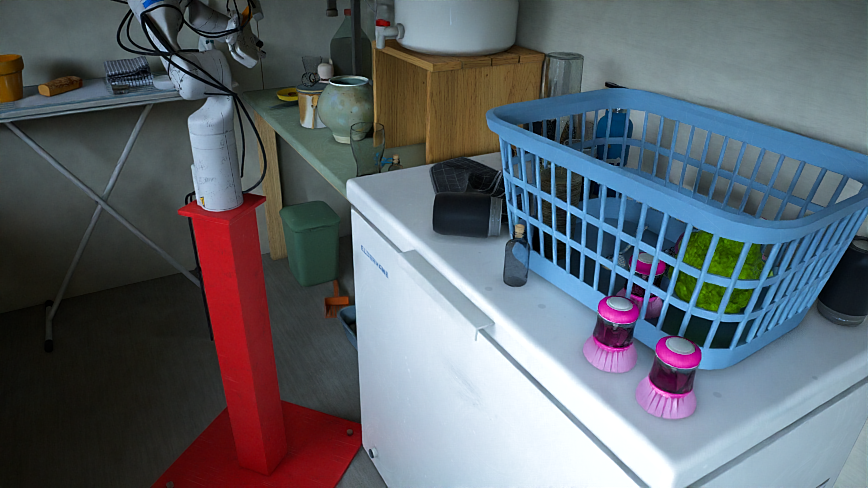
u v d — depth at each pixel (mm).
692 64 1234
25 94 1937
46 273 2367
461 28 1467
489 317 933
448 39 1482
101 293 2491
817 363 816
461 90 1515
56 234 2326
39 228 2285
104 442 1777
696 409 736
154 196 2455
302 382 2041
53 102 1847
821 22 988
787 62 1057
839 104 993
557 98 1073
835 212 668
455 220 1087
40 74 2074
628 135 1244
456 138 1569
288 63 2494
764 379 786
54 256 2356
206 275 1398
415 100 1831
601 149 1266
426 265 1070
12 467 1676
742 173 1188
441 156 1571
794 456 845
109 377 2034
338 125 1815
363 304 1462
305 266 2514
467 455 1124
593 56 1475
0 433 1788
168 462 1720
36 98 1892
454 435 1156
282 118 2119
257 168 2622
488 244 1107
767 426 735
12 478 1642
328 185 2826
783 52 1059
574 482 831
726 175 1014
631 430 707
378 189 1322
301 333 2283
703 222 671
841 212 681
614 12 1385
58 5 2014
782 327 841
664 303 779
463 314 940
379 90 1759
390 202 1262
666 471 663
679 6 1229
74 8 2041
